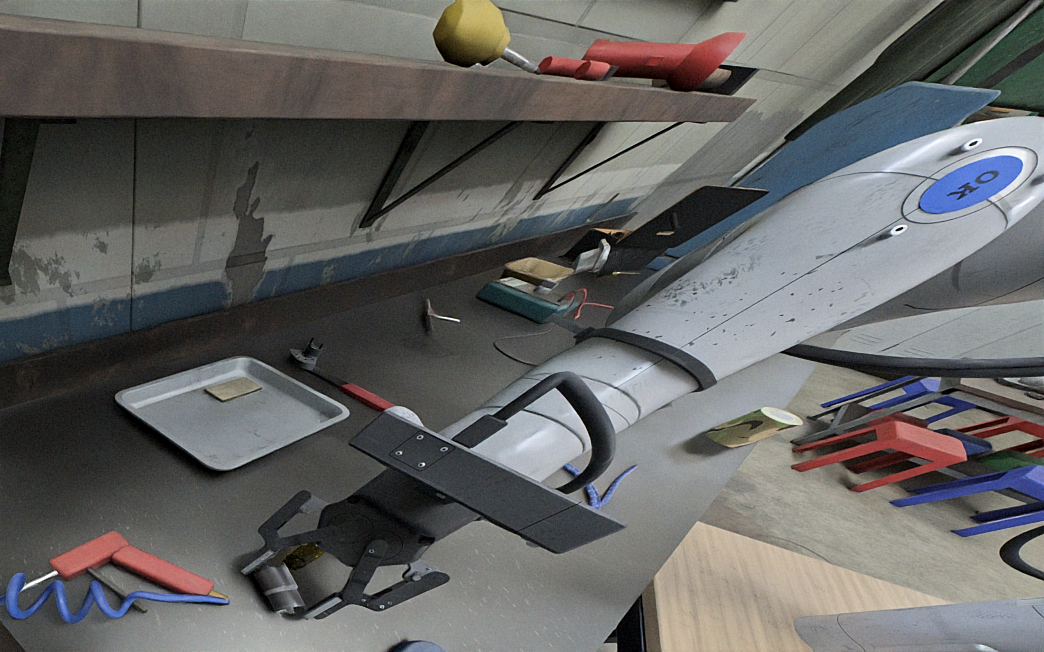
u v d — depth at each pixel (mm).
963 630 361
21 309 360
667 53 409
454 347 608
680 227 797
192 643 287
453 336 631
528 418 189
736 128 946
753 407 568
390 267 643
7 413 428
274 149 358
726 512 1675
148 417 440
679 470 462
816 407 2311
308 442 438
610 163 746
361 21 305
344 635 300
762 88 825
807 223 135
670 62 412
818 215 133
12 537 331
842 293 138
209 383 490
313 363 514
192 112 186
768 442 2038
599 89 336
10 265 321
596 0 406
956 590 1505
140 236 360
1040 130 112
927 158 120
